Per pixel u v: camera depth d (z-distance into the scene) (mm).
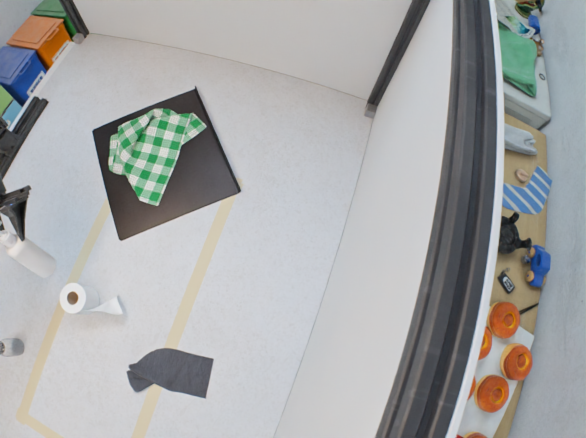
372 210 548
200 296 743
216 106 892
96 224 789
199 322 725
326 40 757
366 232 539
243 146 855
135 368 669
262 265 765
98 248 772
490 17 241
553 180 893
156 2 796
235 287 750
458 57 246
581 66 804
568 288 701
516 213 794
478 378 730
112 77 928
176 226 790
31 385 666
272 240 783
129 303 734
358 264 518
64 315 721
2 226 549
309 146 857
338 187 824
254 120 879
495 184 191
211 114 884
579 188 755
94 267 758
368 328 356
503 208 875
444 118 322
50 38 1561
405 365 176
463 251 183
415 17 579
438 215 205
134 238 780
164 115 851
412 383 158
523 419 670
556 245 804
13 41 1571
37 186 820
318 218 800
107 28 951
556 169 887
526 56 986
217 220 796
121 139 818
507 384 683
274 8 715
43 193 814
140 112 883
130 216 793
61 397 662
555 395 601
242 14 762
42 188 818
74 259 762
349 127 877
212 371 694
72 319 719
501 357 734
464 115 205
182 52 955
